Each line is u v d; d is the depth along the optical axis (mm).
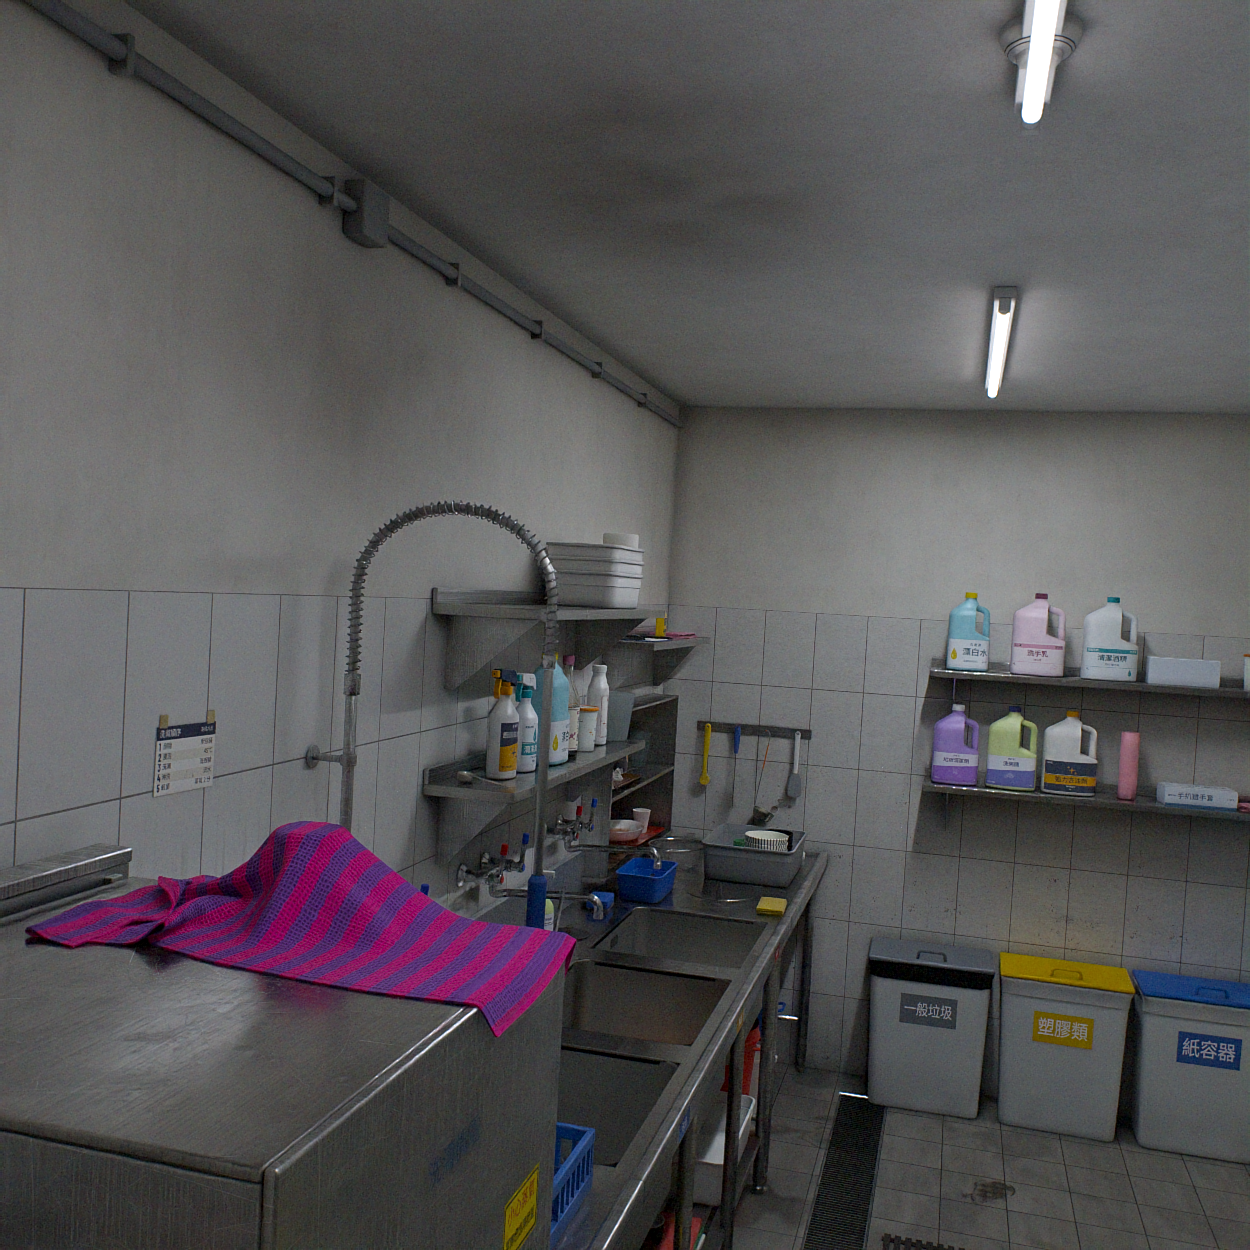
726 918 3749
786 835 4305
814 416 4739
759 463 4800
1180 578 4399
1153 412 4400
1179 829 4415
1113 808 4248
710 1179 3285
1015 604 4553
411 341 2539
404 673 2608
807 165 2114
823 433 4731
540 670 3135
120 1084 957
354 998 1183
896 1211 3687
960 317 3143
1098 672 4301
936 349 3544
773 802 4811
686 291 3034
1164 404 4227
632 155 2113
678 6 1570
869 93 1803
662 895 3907
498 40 1697
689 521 4880
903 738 4672
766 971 3269
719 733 4864
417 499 2615
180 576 1841
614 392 3989
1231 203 2185
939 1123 4338
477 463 2920
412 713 2659
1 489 1490
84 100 1584
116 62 1618
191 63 1789
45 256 1535
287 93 1926
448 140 2091
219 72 1855
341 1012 1143
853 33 1617
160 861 1838
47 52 1517
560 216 2482
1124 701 4457
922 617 4644
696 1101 2407
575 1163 1895
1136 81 1713
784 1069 4758
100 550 1667
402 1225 1037
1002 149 1991
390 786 2577
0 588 1498
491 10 1610
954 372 3870
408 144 2121
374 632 2462
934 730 4500
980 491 4579
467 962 1308
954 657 4443
